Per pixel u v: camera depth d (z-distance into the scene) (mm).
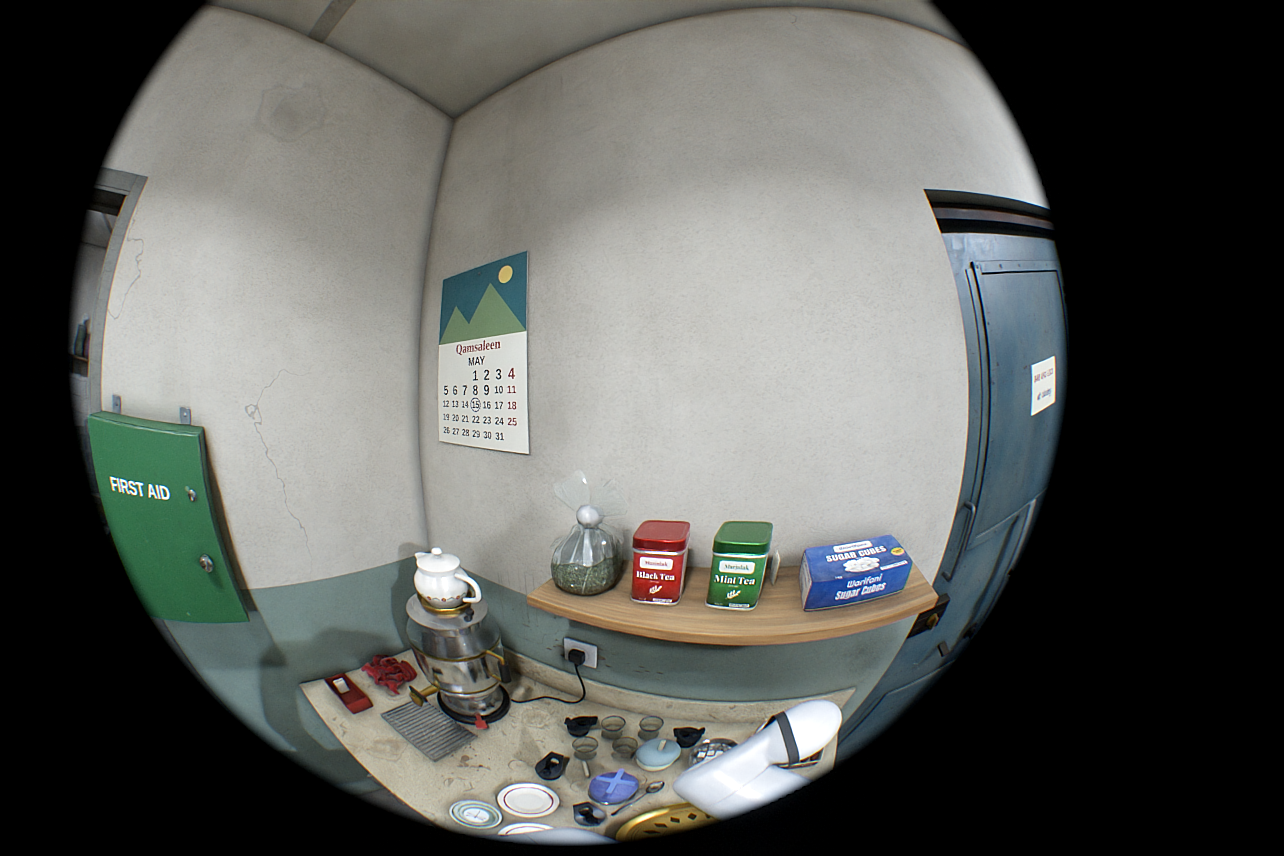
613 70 676
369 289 768
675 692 387
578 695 480
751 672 325
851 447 355
